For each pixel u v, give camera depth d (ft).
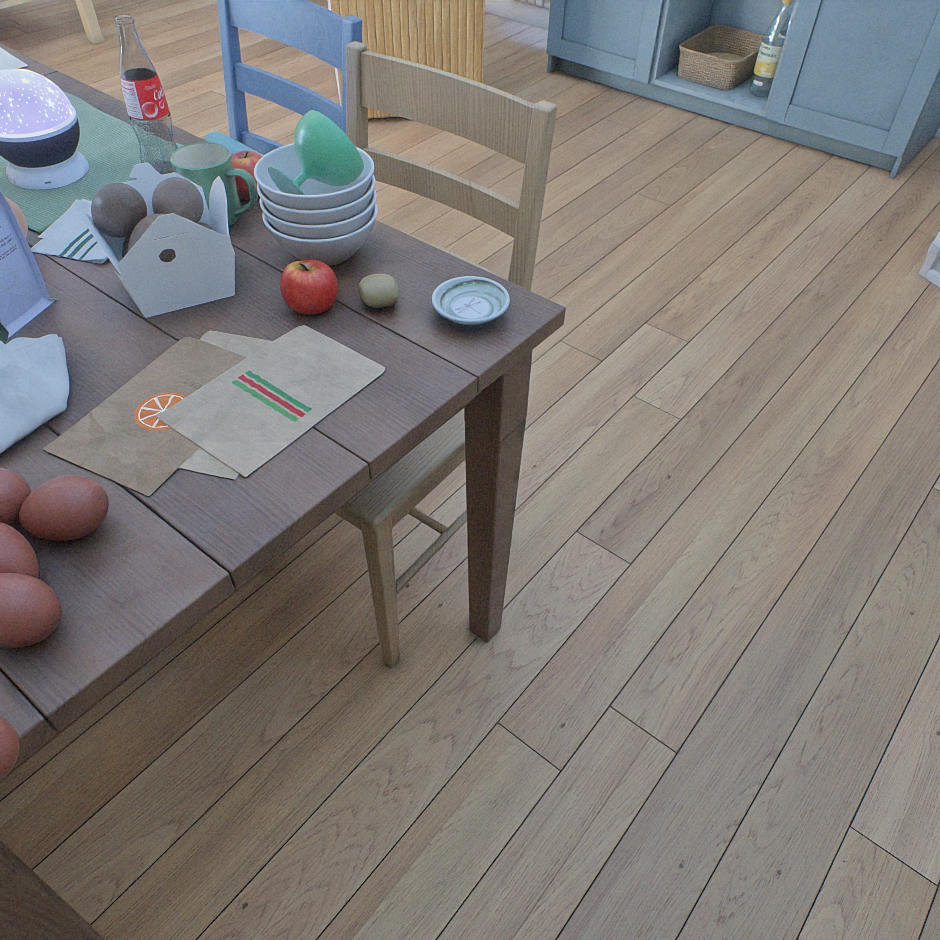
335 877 4.088
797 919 3.990
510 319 3.261
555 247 8.248
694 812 4.332
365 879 4.087
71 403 2.879
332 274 3.187
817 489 5.963
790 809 4.353
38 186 3.907
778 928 3.962
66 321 3.212
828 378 6.847
